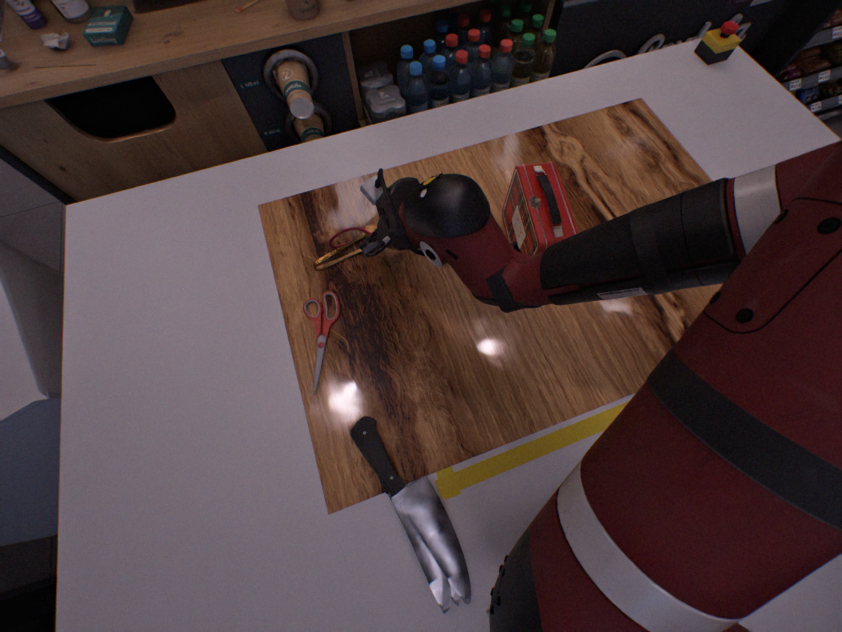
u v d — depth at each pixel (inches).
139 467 25.20
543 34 40.18
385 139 36.90
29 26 34.31
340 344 28.49
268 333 28.93
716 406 6.47
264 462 25.26
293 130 42.88
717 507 6.41
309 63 36.96
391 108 40.44
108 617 21.98
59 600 22.32
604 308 29.50
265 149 44.68
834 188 5.81
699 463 6.60
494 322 29.10
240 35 33.91
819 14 51.26
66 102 46.40
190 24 34.61
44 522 41.63
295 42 34.94
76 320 29.49
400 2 35.72
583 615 8.38
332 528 23.69
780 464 5.82
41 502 38.26
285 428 26.13
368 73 42.61
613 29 46.60
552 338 28.55
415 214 18.08
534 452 25.38
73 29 34.45
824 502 5.63
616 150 36.04
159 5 35.83
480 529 23.61
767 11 52.76
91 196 42.33
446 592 21.83
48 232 70.37
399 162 35.71
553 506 9.87
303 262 31.37
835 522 5.67
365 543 23.36
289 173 35.27
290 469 25.08
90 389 27.31
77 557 23.18
